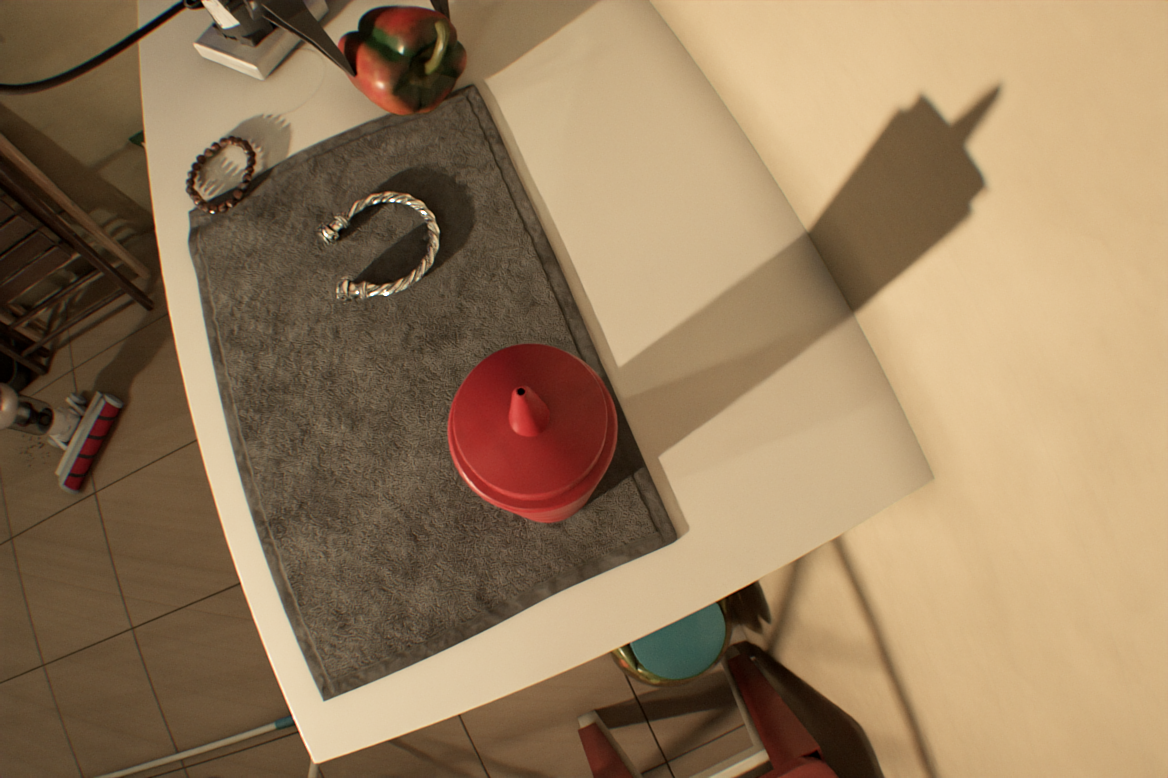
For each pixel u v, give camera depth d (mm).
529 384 181
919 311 308
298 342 370
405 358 367
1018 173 204
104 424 1172
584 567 342
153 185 400
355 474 352
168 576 1143
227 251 382
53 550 1148
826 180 340
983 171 222
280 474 352
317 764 928
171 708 1081
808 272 382
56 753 1042
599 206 391
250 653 1113
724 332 373
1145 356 175
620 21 427
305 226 387
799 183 369
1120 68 138
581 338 370
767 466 356
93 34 778
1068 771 280
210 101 416
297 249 383
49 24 707
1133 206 157
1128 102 141
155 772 1047
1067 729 276
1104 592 229
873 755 641
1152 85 130
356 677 327
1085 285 193
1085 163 170
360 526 346
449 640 333
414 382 364
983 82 198
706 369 368
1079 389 215
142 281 1287
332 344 369
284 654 331
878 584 487
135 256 1302
